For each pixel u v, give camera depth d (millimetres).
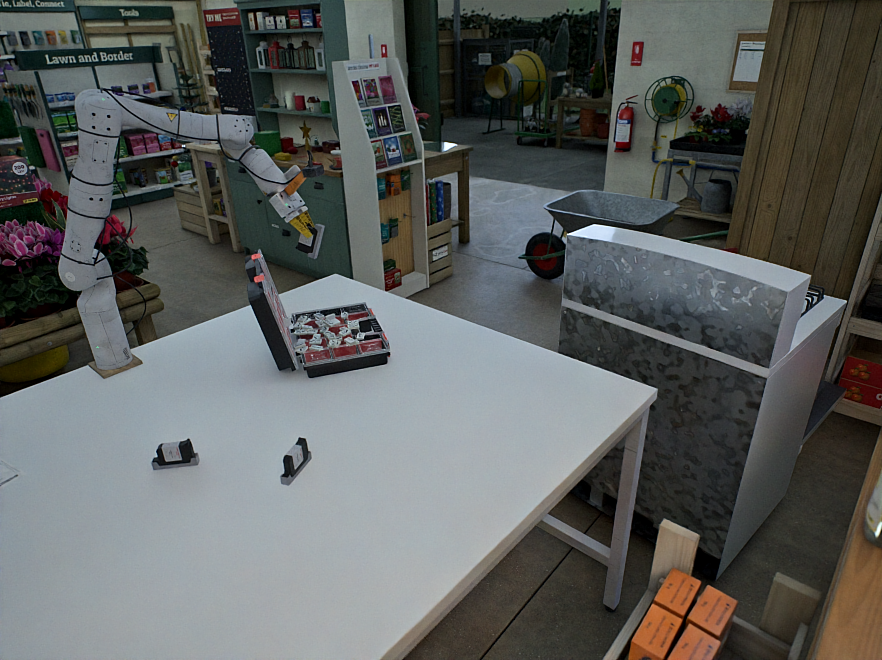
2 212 2495
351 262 4085
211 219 5192
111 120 1352
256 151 1550
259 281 1514
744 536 2024
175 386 1598
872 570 746
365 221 3781
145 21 8963
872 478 1060
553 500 1218
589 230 1956
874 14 2560
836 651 652
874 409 2519
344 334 1709
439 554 1064
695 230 5267
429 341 1790
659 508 2019
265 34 4558
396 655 924
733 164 5254
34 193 2567
